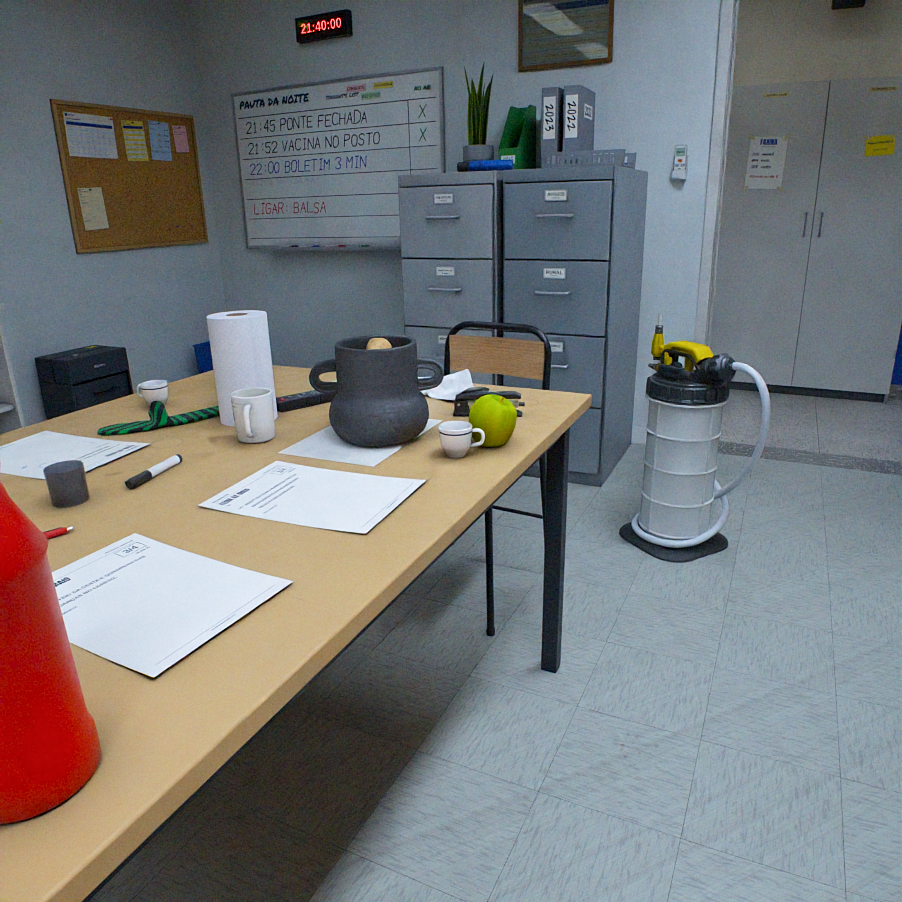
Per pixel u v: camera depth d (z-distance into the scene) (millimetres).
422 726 1675
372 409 1278
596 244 2724
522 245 2856
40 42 3193
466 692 1791
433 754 1587
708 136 3019
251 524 1012
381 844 1359
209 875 1296
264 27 3787
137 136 3741
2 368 2730
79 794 539
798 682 1785
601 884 1262
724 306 4426
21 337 3321
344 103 3708
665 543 2440
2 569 465
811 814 1390
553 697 1763
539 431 1394
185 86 4001
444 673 1867
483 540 2608
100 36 3468
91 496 1126
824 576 2287
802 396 4399
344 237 3969
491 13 3250
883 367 4133
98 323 3700
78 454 1326
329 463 1248
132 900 1246
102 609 798
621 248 2847
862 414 4003
